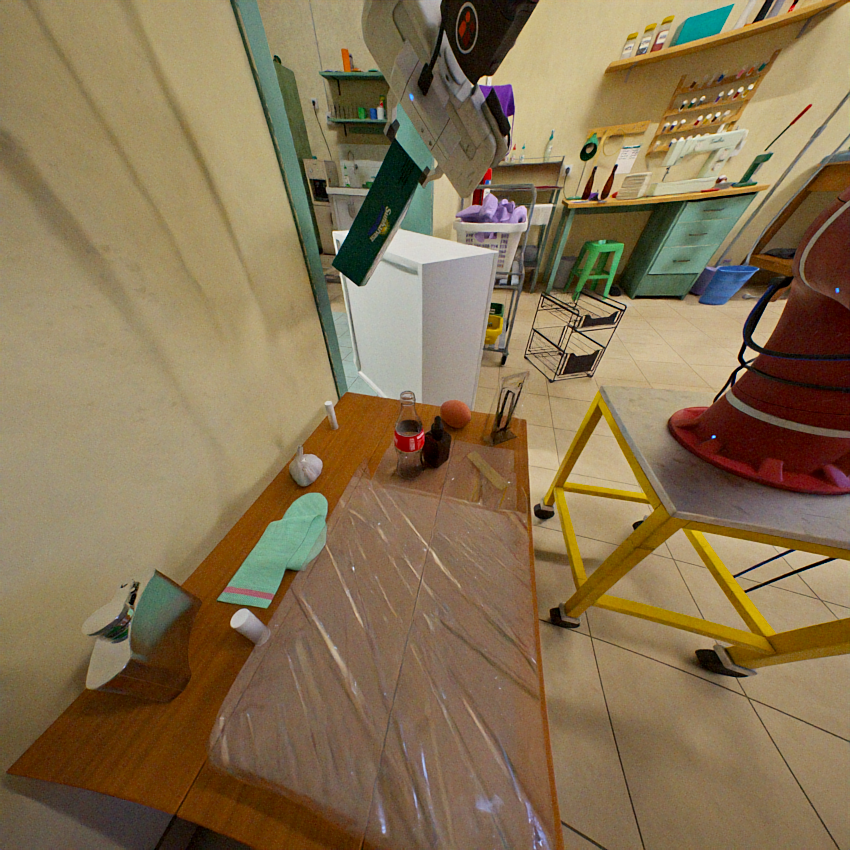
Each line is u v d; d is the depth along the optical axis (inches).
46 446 11.84
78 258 11.90
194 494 17.37
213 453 18.04
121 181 12.83
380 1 14.01
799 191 103.75
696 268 108.07
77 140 11.85
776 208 114.17
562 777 25.33
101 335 12.61
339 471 20.95
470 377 53.75
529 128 112.95
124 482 14.11
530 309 111.35
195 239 15.41
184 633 13.40
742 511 17.59
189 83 14.96
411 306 42.41
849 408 16.84
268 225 19.55
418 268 36.64
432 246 44.56
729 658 28.51
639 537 20.21
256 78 17.93
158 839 21.56
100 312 12.51
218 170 16.25
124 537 14.61
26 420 11.35
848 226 13.09
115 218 12.70
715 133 106.65
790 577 37.66
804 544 17.30
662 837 24.18
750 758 27.17
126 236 13.01
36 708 13.72
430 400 50.68
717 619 33.78
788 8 95.25
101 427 13.03
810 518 17.46
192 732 11.70
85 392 12.44
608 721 27.55
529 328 97.14
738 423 19.69
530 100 109.45
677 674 30.17
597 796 24.92
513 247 62.04
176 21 14.58
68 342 11.87
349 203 158.51
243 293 18.33
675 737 27.35
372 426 24.85
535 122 111.87
